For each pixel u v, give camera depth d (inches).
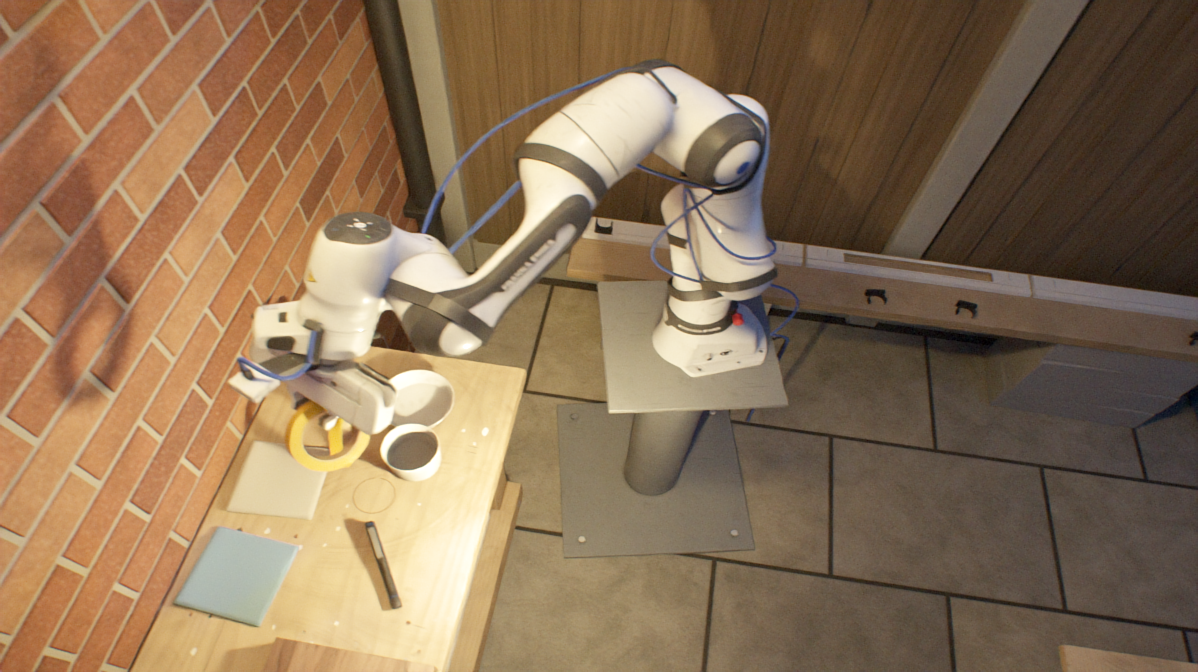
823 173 79.09
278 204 54.58
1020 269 86.02
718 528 81.87
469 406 57.45
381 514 52.32
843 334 97.94
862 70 67.72
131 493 43.70
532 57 71.90
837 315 99.17
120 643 44.65
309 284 32.62
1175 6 57.86
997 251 84.72
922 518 83.42
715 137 34.88
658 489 82.36
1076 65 63.26
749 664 74.24
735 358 59.17
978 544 81.77
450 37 71.39
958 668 74.24
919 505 84.32
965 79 66.72
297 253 58.97
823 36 65.01
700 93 36.05
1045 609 77.79
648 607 77.32
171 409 45.94
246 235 51.07
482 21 69.30
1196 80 62.45
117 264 39.03
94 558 41.38
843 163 77.23
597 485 84.55
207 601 48.38
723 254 45.89
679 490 84.37
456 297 32.10
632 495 83.93
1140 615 77.46
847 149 75.81
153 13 38.28
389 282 33.80
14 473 34.52
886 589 78.78
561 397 91.70
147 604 46.79
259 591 48.84
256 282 53.40
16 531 35.26
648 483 80.90
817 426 89.95
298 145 56.00
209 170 45.54
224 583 49.11
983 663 74.54
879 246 87.25
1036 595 78.60
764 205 84.03
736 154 35.28
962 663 74.52
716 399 57.40
